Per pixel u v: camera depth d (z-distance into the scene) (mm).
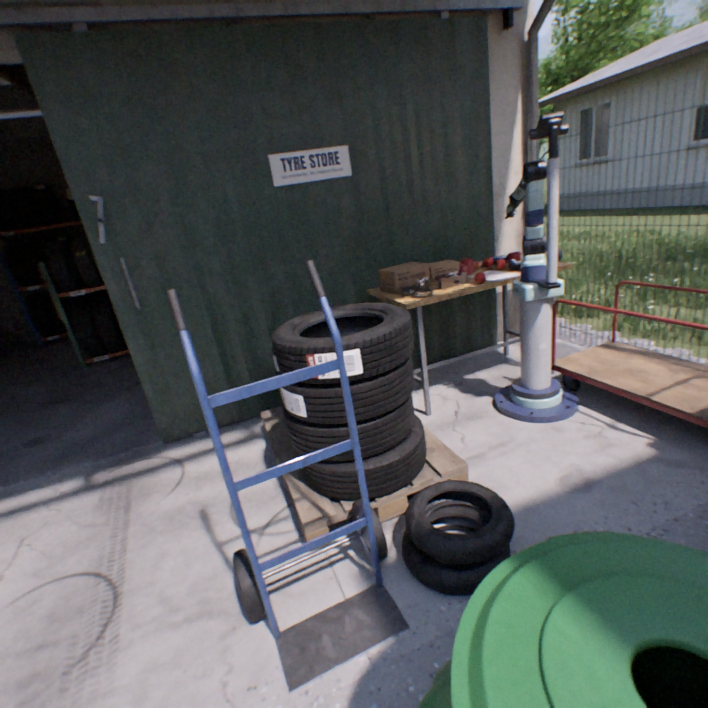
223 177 2533
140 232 2459
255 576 1352
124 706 1328
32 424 3601
